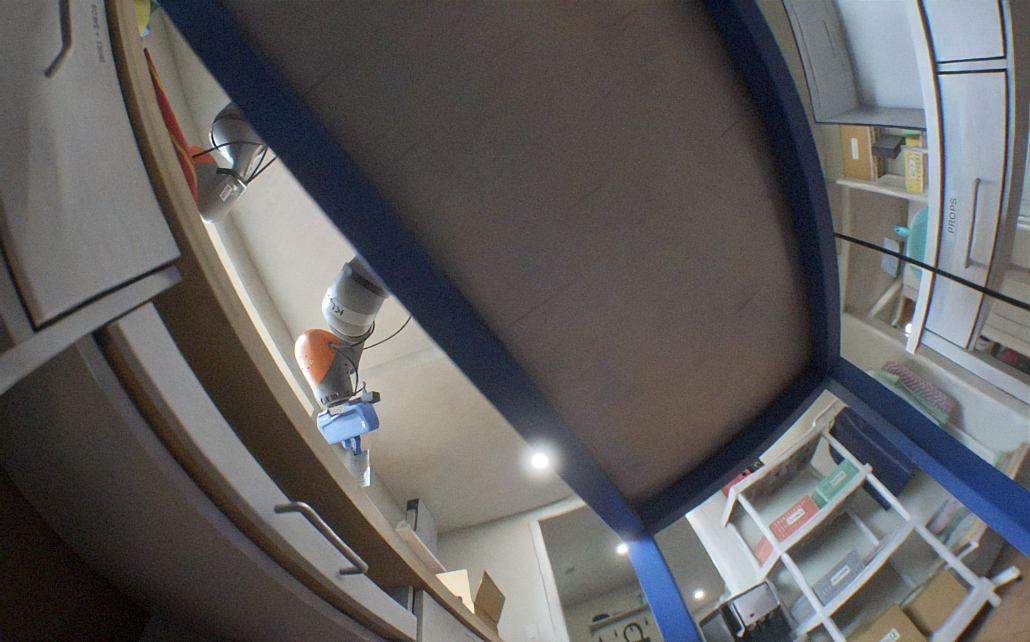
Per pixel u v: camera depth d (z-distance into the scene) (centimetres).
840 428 105.6
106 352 20.5
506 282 26.0
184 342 31.6
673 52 20.6
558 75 21.6
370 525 39.7
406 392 162.1
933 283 18.7
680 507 31.0
